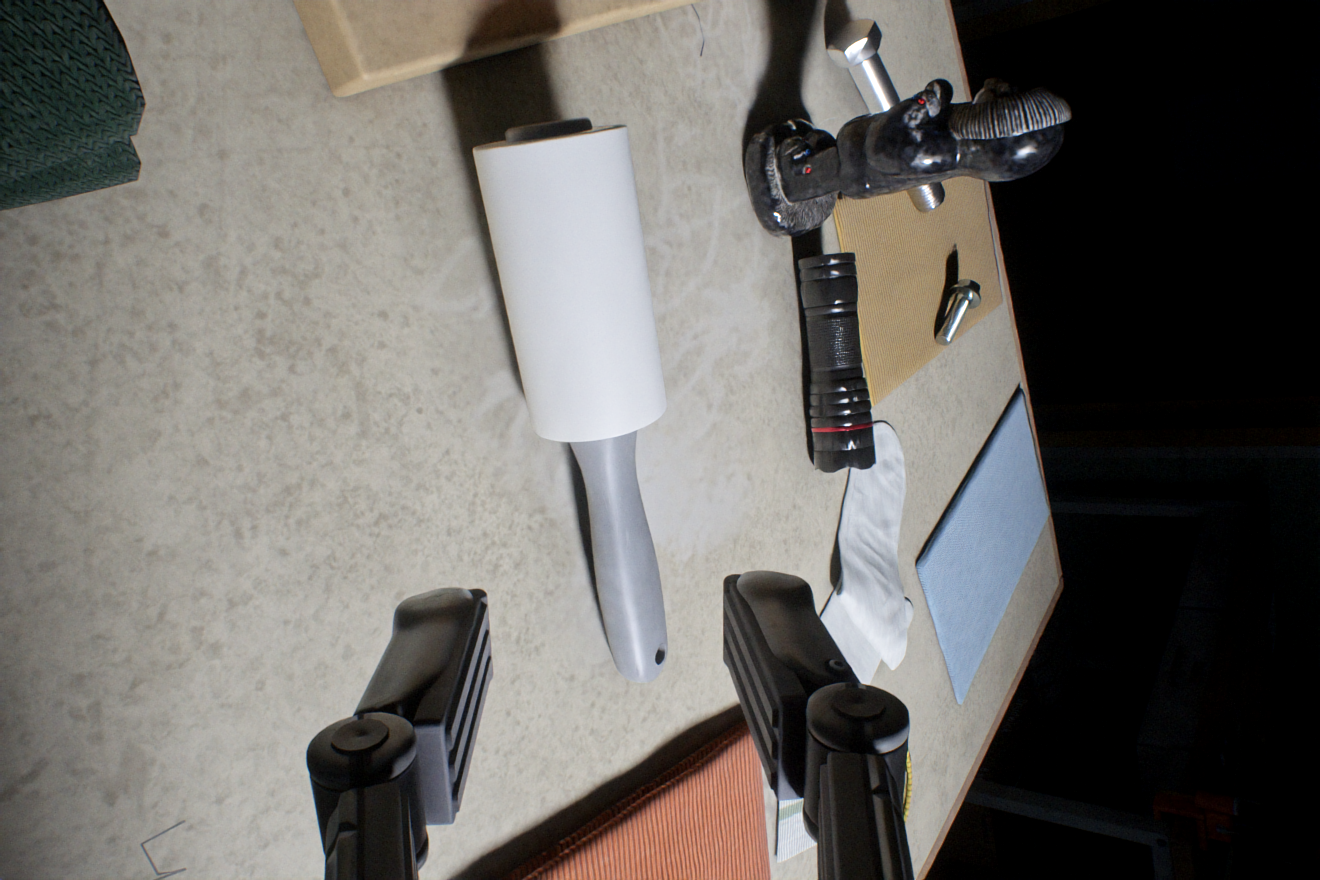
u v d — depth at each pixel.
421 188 0.303
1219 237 5.507
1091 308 4.027
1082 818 1.743
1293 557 2.590
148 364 0.238
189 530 0.246
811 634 0.119
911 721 0.589
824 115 0.506
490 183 0.281
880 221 0.552
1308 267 5.294
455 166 0.314
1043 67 3.565
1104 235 4.217
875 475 0.547
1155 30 5.212
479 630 0.126
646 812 0.375
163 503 0.241
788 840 0.470
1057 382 3.638
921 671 0.601
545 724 0.345
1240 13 4.904
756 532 0.454
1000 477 0.701
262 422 0.262
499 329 0.329
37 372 0.217
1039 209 3.484
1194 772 1.699
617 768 0.376
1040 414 3.064
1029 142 0.367
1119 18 4.565
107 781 0.229
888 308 0.560
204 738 0.248
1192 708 1.882
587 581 0.363
